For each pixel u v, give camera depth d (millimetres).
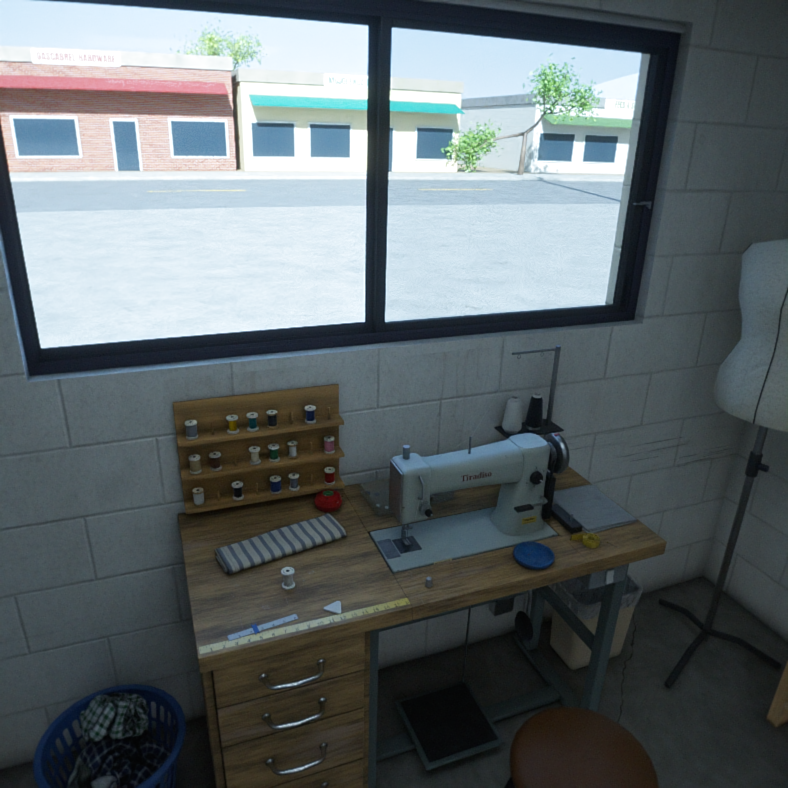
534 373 2011
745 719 2068
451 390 1918
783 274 1771
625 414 2226
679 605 2590
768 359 1852
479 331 1925
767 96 1952
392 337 1825
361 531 1680
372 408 1840
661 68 1831
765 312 1804
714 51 1823
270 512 1751
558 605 2093
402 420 1893
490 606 2312
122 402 1571
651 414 2274
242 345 1672
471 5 1553
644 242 2032
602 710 2097
